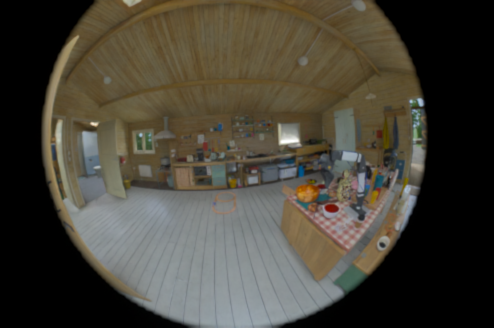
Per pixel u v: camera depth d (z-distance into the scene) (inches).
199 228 56.21
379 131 55.57
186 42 47.09
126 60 42.42
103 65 34.21
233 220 65.07
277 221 58.69
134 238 32.71
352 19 14.56
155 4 19.58
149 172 124.16
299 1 22.03
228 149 135.09
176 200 88.85
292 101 118.90
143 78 62.79
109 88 55.59
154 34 35.74
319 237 17.91
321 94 102.79
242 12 34.18
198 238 47.37
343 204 24.19
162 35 38.26
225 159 124.38
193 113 128.65
